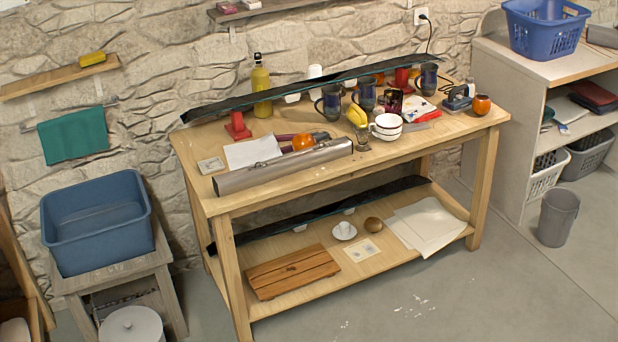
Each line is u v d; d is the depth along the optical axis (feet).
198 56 7.255
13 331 6.324
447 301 8.054
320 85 7.568
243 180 6.286
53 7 6.031
